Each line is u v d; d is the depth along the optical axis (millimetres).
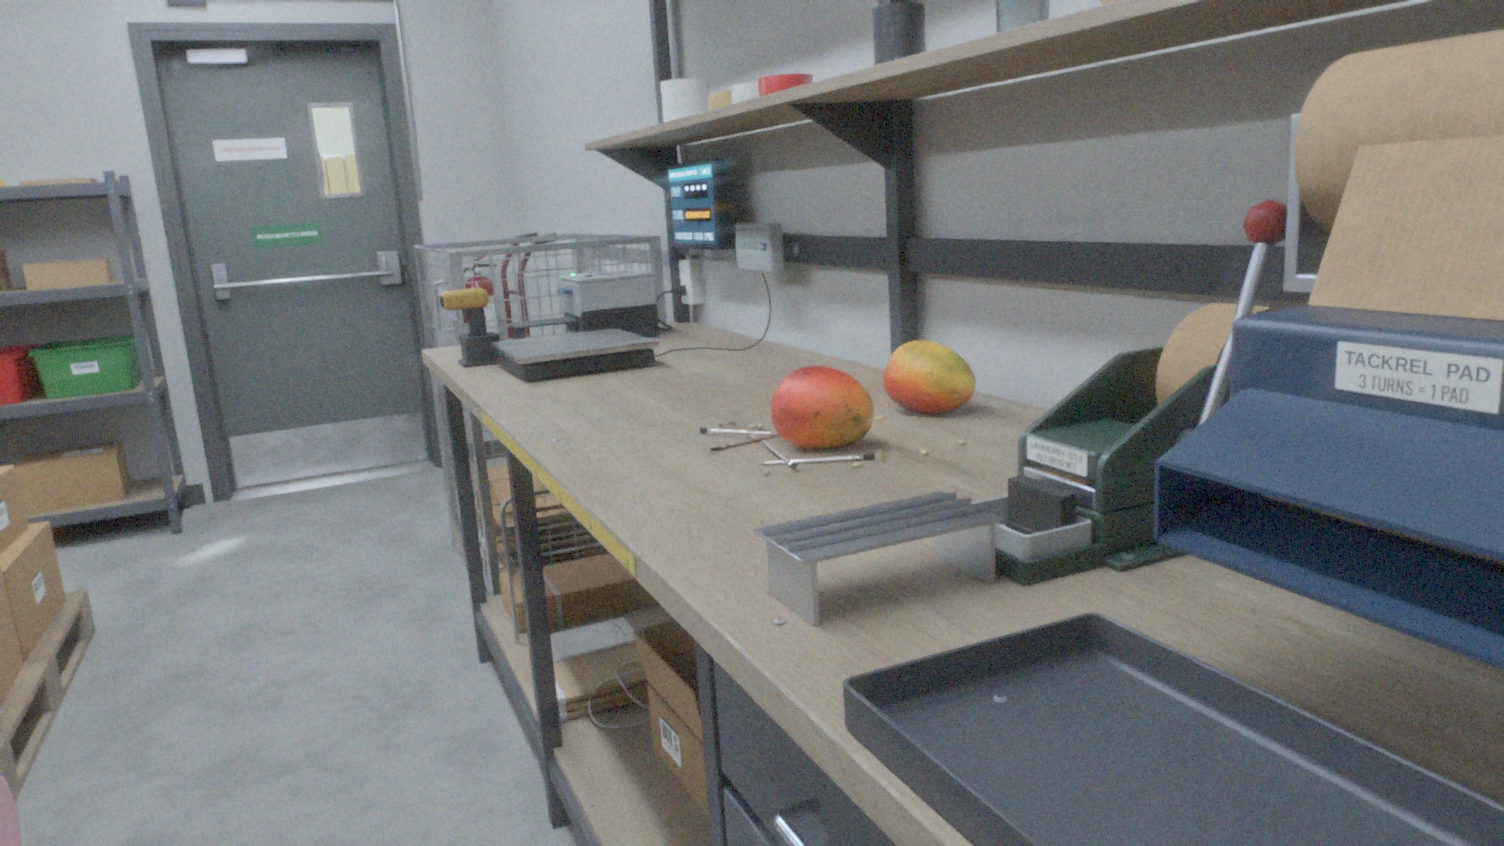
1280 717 633
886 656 804
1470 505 547
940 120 1796
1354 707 687
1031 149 1591
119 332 4607
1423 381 616
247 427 5022
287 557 4006
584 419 1762
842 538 885
